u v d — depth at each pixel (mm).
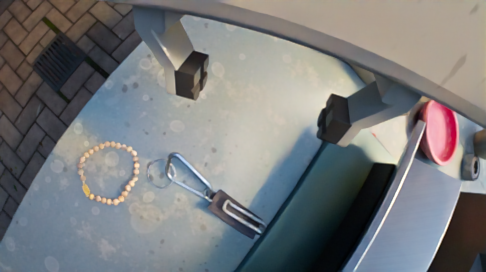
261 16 56
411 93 70
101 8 991
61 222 181
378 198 234
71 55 938
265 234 234
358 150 272
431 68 53
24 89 850
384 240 212
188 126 228
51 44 903
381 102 82
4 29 804
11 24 819
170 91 99
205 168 230
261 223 224
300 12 53
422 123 185
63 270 175
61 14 921
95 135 200
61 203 183
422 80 57
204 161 230
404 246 201
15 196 800
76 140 193
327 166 257
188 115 228
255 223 233
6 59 813
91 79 967
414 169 236
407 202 222
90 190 194
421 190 221
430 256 184
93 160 197
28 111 854
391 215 223
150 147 215
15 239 161
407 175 236
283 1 52
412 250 195
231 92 243
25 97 851
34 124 864
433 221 200
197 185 226
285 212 238
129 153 209
